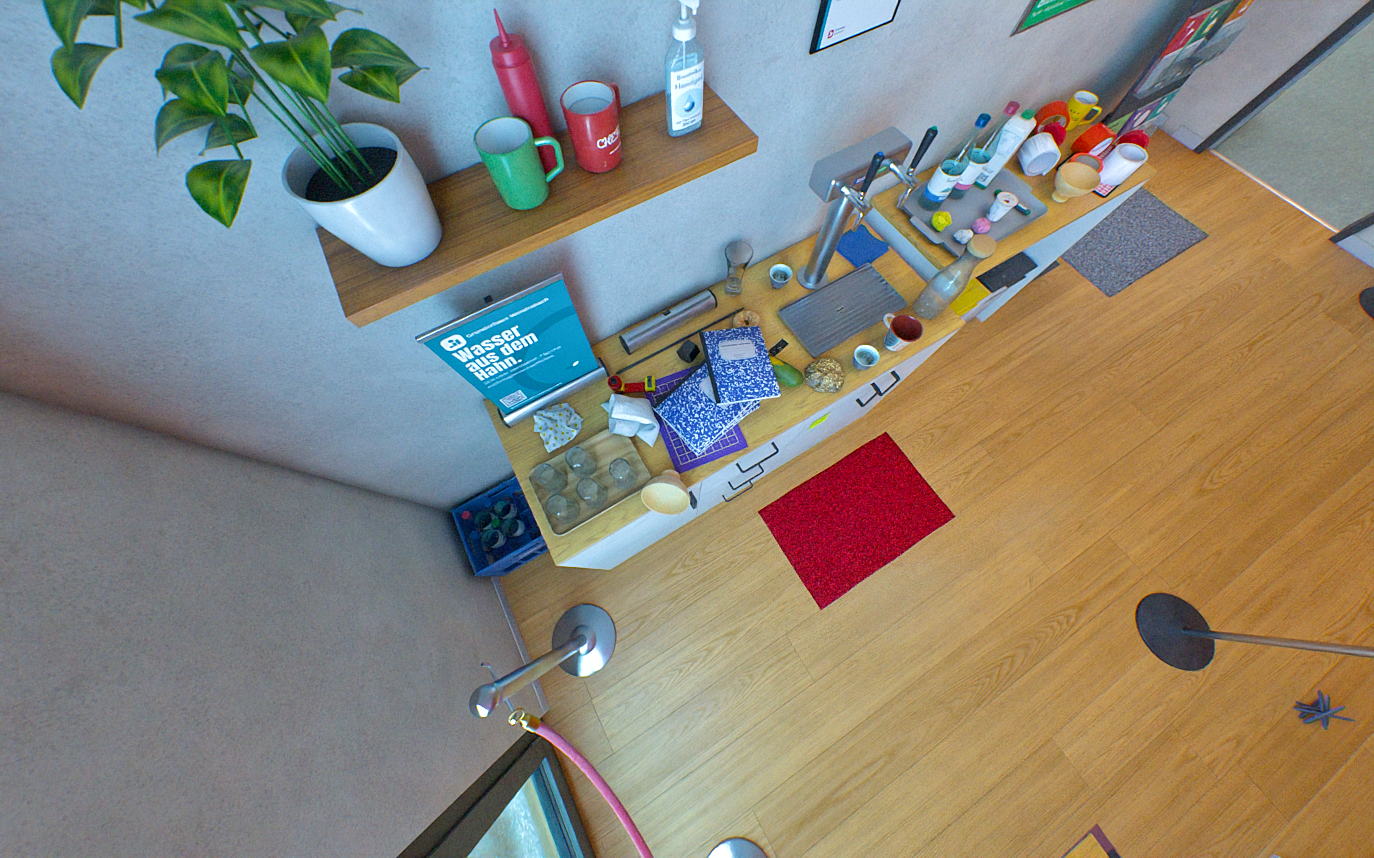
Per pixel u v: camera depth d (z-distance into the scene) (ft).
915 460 6.877
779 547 6.410
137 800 1.782
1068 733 5.492
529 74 1.875
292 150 1.892
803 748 5.480
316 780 2.484
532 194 2.125
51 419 2.187
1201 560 6.242
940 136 4.583
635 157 2.330
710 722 5.602
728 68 2.656
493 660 5.006
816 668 5.811
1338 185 8.938
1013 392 7.295
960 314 6.213
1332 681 5.655
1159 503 6.558
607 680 5.800
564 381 4.000
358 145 1.905
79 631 1.881
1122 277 8.134
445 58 1.906
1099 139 4.739
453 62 1.932
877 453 6.915
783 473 6.834
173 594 2.293
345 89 1.818
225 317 2.319
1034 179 4.928
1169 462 6.795
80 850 1.583
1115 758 5.387
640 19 2.181
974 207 4.766
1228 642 5.845
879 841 5.125
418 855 2.971
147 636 2.096
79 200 1.681
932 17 3.172
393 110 1.962
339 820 2.489
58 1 0.988
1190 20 4.430
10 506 1.882
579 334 3.477
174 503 2.542
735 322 4.347
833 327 4.402
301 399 3.037
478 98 2.096
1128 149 4.733
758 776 5.380
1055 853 5.058
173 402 2.561
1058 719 5.550
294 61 1.213
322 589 3.230
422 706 3.570
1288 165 9.177
